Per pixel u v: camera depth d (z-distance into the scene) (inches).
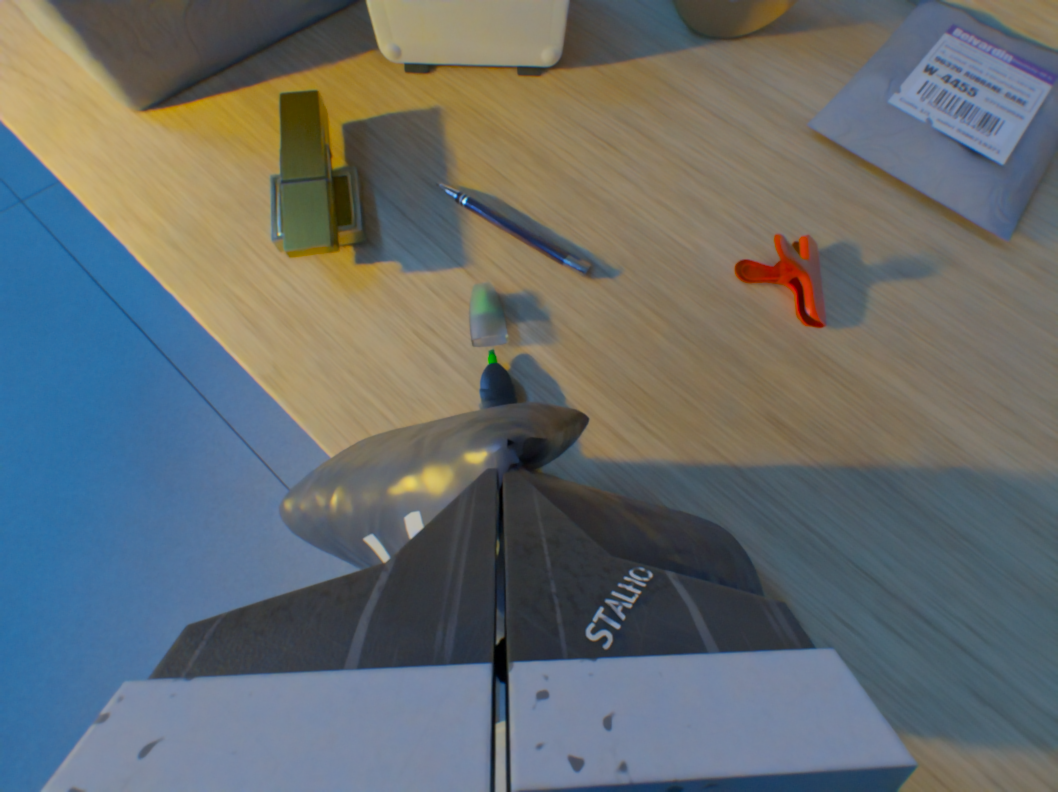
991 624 9.61
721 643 2.04
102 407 45.47
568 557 2.66
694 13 15.76
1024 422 11.45
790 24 17.09
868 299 12.57
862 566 9.88
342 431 10.25
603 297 12.04
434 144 13.68
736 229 13.20
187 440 44.79
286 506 6.75
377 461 5.91
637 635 2.07
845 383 11.54
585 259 12.46
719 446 10.70
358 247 12.13
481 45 14.11
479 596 2.28
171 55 12.98
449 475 4.71
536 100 14.68
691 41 16.33
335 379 10.70
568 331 11.59
